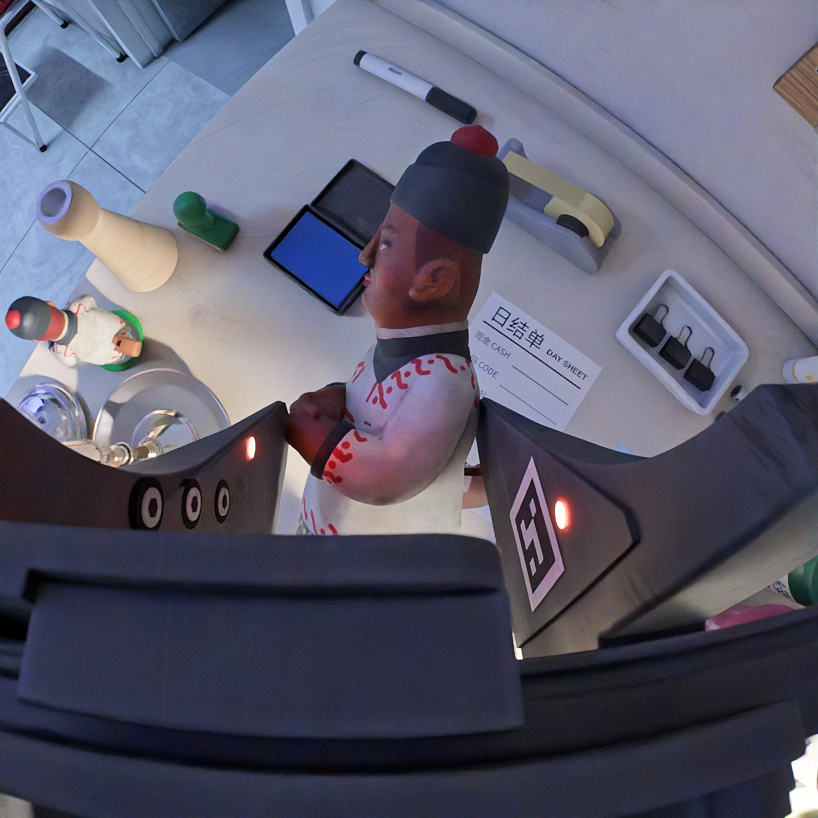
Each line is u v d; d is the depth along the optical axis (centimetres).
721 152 35.6
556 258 44.5
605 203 40.4
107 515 5.2
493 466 13.2
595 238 40.6
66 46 128.1
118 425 42.4
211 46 127.6
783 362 44.2
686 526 5.0
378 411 13.8
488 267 44.5
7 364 124.6
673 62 31.2
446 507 14.8
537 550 9.8
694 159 38.8
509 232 44.6
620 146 42.7
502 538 12.6
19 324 29.1
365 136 44.9
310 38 45.3
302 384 44.2
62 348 34.7
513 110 45.0
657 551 5.6
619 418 44.1
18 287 125.3
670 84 33.4
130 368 44.2
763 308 44.4
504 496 12.3
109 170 126.3
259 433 11.6
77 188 30.1
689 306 43.7
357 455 12.7
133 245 38.3
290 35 127.6
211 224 42.7
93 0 94.5
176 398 42.5
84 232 32.2
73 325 34.5
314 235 43.2
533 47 40.0
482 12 39.6
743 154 34.0
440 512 14.7
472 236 12.5
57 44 128.2
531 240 44.6
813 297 40.7
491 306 44.2
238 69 127.3
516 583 11.5
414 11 43.1
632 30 31.1
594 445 9.4
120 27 108.6
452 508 15.1
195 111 126.8
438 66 45.2
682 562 5.1
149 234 40.3
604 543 6.9
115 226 35.7
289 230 43.9
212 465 8.5
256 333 44.3
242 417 44.1
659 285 41.9
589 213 38.2
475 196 12.1
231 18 128.0
